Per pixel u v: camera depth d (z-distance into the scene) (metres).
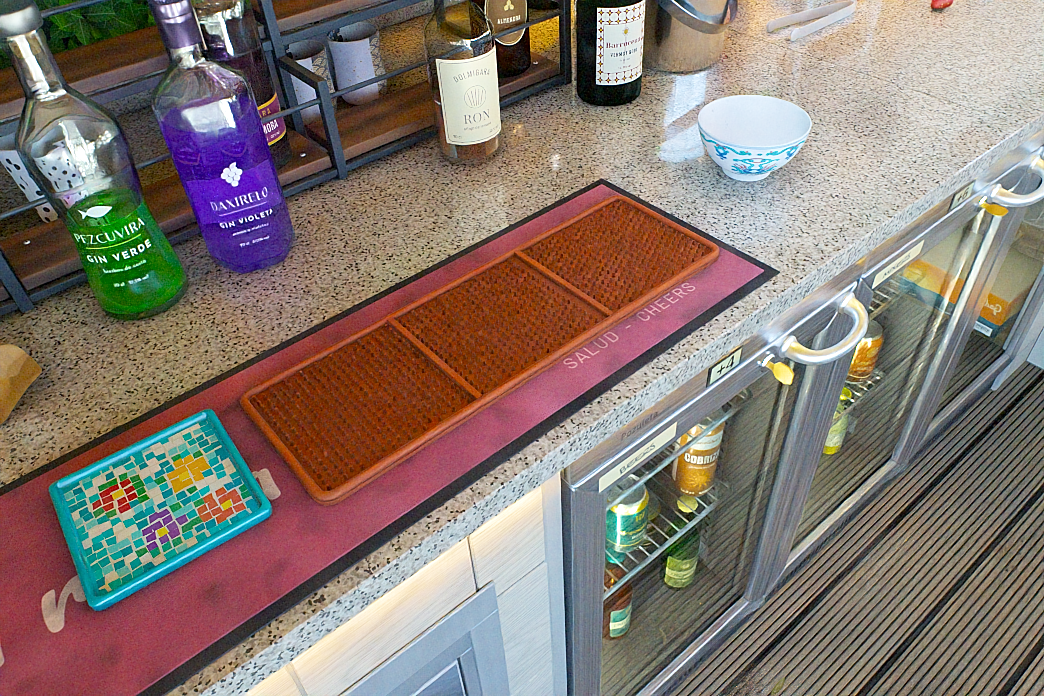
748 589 1.314
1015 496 1.645
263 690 0.568
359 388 0.653
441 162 0.939
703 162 0.908
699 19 1.025
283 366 0.684
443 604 0.674
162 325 0.739
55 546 0.557
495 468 0.593
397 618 0.637
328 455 0.600
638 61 0.996
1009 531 1.584
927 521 1.610
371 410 0.633
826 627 1.454
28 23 0.585
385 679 0.665
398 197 0.886
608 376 0.656
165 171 0.958
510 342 0.686
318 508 0.570
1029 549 1.553
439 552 0.569
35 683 0.483
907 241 0.932
